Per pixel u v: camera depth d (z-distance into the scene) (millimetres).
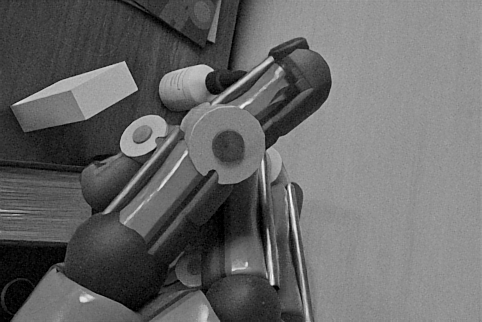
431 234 539
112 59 658
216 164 97
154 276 97
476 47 559
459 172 537
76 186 472
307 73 99
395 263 555
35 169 456
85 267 94
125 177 123
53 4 621
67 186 467
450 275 518
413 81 594
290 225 123
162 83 686
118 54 663
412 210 557
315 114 668
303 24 720
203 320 94
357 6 670
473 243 512
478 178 524
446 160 548
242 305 96
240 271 99
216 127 96
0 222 435
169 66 703
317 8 711
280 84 99
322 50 687
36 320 93
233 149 97
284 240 119
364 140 614
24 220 445
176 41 712
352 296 576
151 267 96
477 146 532
